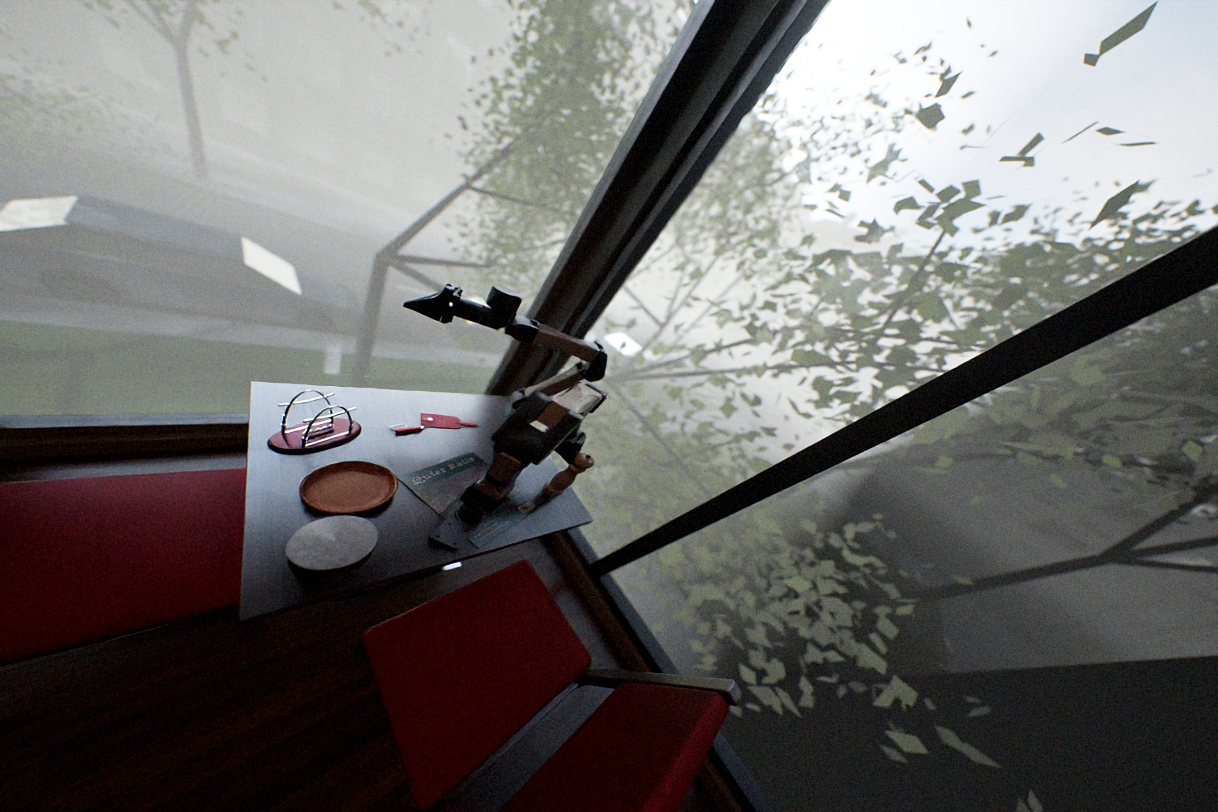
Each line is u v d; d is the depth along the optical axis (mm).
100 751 674
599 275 1219
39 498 619
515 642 791
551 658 801
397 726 602
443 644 724
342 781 779
